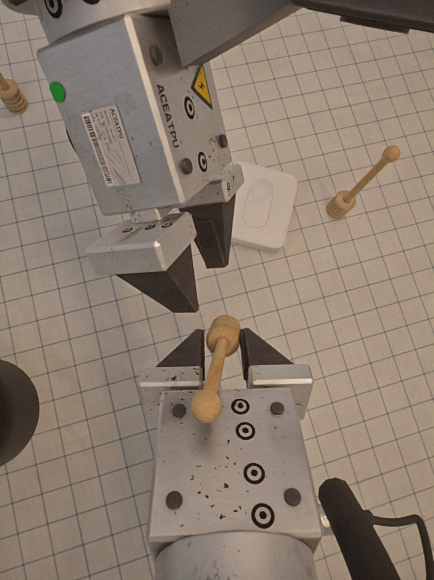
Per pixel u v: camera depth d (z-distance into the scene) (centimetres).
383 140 40.4
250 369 19.1
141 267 14.0
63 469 32.0
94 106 13.5
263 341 21.6
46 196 36.2
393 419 35.1
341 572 32.4
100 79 12.9
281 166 38.8
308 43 41.8
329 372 35.4
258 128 39.4
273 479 14.4
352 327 36.4
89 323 34.4
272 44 41.4
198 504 13.7
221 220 20.2
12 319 33.9
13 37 38.9
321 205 38.4
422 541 14.7
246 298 36.0
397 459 34.5
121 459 32.5
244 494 14.0
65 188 36.5
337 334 36.1
